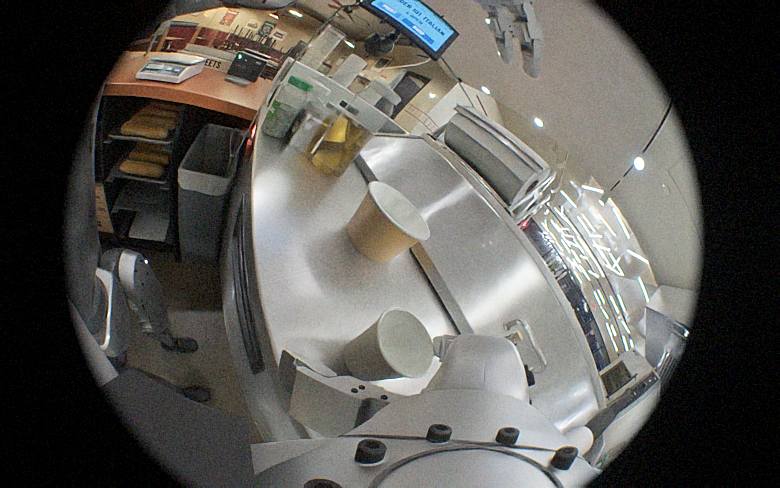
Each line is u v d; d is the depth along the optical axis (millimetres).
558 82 733
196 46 269
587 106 643
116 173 214
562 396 210
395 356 172
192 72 253
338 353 157
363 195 415
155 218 559
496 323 300
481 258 388
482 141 558
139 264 173
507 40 125
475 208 497
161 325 267
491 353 59
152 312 208
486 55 1172
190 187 482
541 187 500
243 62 451
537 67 117
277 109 284
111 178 190
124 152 241
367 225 257
